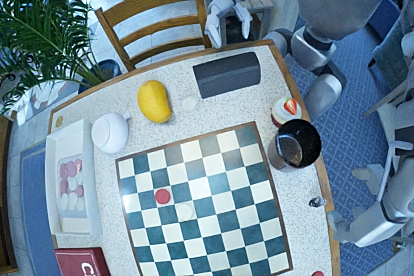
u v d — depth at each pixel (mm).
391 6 782
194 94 432
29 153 1337
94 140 369
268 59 441
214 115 415
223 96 424
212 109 418
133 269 344
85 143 390
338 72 457
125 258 352
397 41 714
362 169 205
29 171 1284
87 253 323
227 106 417
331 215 249
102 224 375
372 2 175
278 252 328
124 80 465
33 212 1171
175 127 416
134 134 421
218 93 421
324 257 316
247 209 356
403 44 123
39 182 1239
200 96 429
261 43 456
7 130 1414
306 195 356
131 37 592
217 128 407
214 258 337
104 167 409
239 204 360
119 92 457
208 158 387
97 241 365
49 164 397
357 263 876
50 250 1068
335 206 1009
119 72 964
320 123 1150
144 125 424
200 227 355
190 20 588
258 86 424
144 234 359
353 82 1206
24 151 1353
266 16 994
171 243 351
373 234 137
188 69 452
